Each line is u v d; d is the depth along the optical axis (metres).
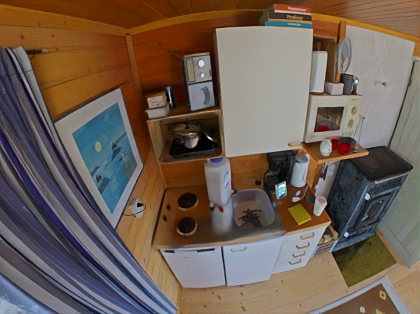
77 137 0.522
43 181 0.306
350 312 1.060
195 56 0.846
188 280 1.425
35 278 0.230
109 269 0.470
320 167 1.546
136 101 1.119
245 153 1.079
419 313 0.789
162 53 1.037
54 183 0.335
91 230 0.472
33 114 0.289
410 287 0.991
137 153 1.050
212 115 1.266
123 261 0.606
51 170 0.347
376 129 1.384
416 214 1.119
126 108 0.921
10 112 0.224
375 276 1.231
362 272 1.318
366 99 1.224
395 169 1.129
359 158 1.358
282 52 0.785
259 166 1.529
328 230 1.564
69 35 0.464
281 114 0.958
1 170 0.212
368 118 1.320
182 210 1.352
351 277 1.321
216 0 0.697
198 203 1.402
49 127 0.348
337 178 1.596
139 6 0.585
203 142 1.162
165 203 1.432
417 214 1.107
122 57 0.909
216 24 0.965
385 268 1.248
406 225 1.233
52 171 0.350
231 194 1.448
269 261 1.292
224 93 0.890
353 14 0.742
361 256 1.463
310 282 1.420
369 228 1.603
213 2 0.725
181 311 1.366
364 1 0.506
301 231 1.082
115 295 0.456
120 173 0.822
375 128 1.376
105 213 0.646
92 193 0.580
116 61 0.841
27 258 0.237
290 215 1.176
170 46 1.019
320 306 1.200
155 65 1.073
